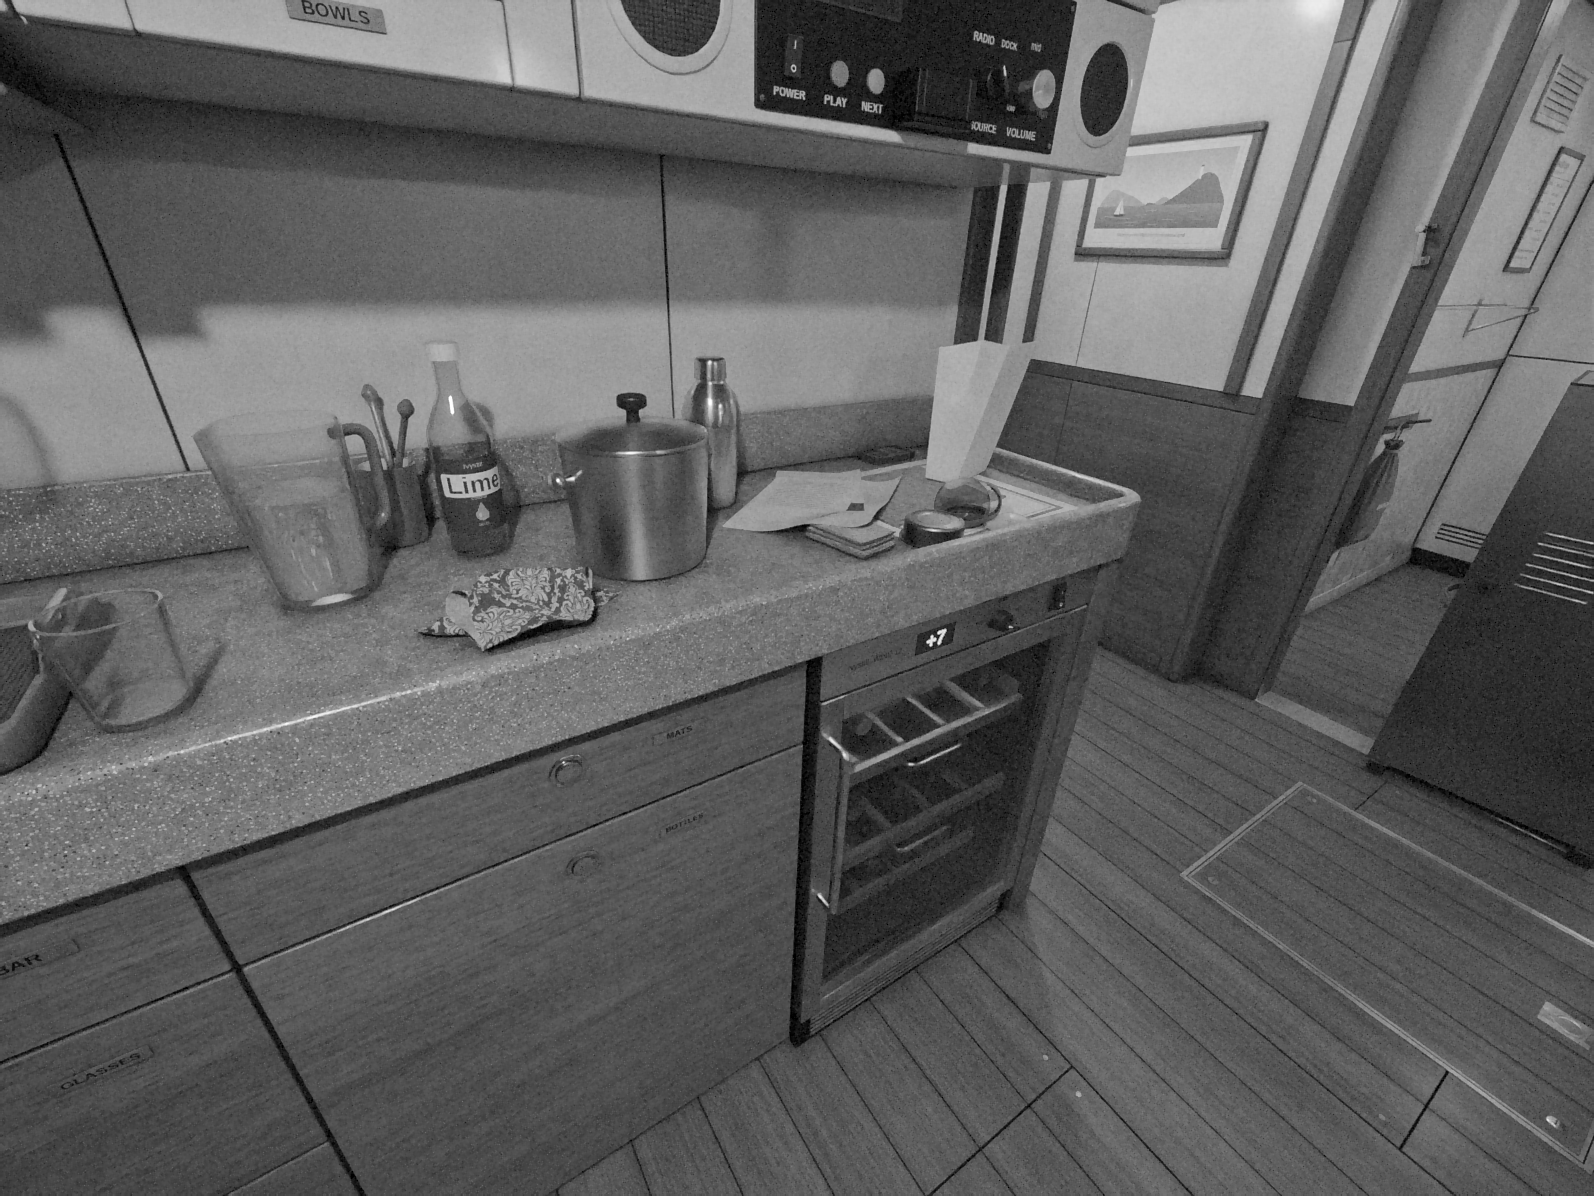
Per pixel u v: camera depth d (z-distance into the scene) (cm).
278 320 77.4
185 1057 57.5
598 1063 89.2
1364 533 246.9
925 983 132.2
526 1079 82.6
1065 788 182.4
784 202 104.3
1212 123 183.7
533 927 73.2
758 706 78.4
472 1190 85.5
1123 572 236.6
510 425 95.6
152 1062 56.1
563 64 56.7
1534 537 154.9
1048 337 240.2
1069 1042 123.1
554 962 77.1
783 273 108.9
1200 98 184.8
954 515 94.0
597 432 74.0
